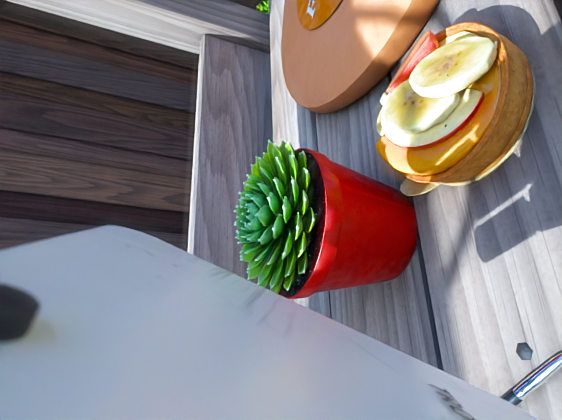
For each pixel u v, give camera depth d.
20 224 1.245
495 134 0.168
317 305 0.329
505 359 0.170
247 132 0.501
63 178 1.349
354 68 0.276
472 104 0.175
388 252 0.218
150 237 0.060
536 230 0.164
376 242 0.211
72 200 1.351
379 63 0.262
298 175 0.221
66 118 1.431
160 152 1.533
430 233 0.220
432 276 0.215
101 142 1.451
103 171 1.414
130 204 1.411
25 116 1.375
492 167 0.185
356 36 0.268
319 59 0.317
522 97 0.167
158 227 1.438
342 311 0.293
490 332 0.178
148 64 1.678
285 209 0.196
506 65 0.163
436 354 0.210
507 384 0.168
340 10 0.292
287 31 0.397
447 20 0.228
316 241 0.205
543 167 0.165
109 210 1.389
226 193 0.457
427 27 0.244
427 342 0.213
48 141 1.392
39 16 1.535
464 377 0.188
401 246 0.223
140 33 0.532
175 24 0.520
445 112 0.178
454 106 0.178
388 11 0.243
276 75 0.502
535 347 0.159
